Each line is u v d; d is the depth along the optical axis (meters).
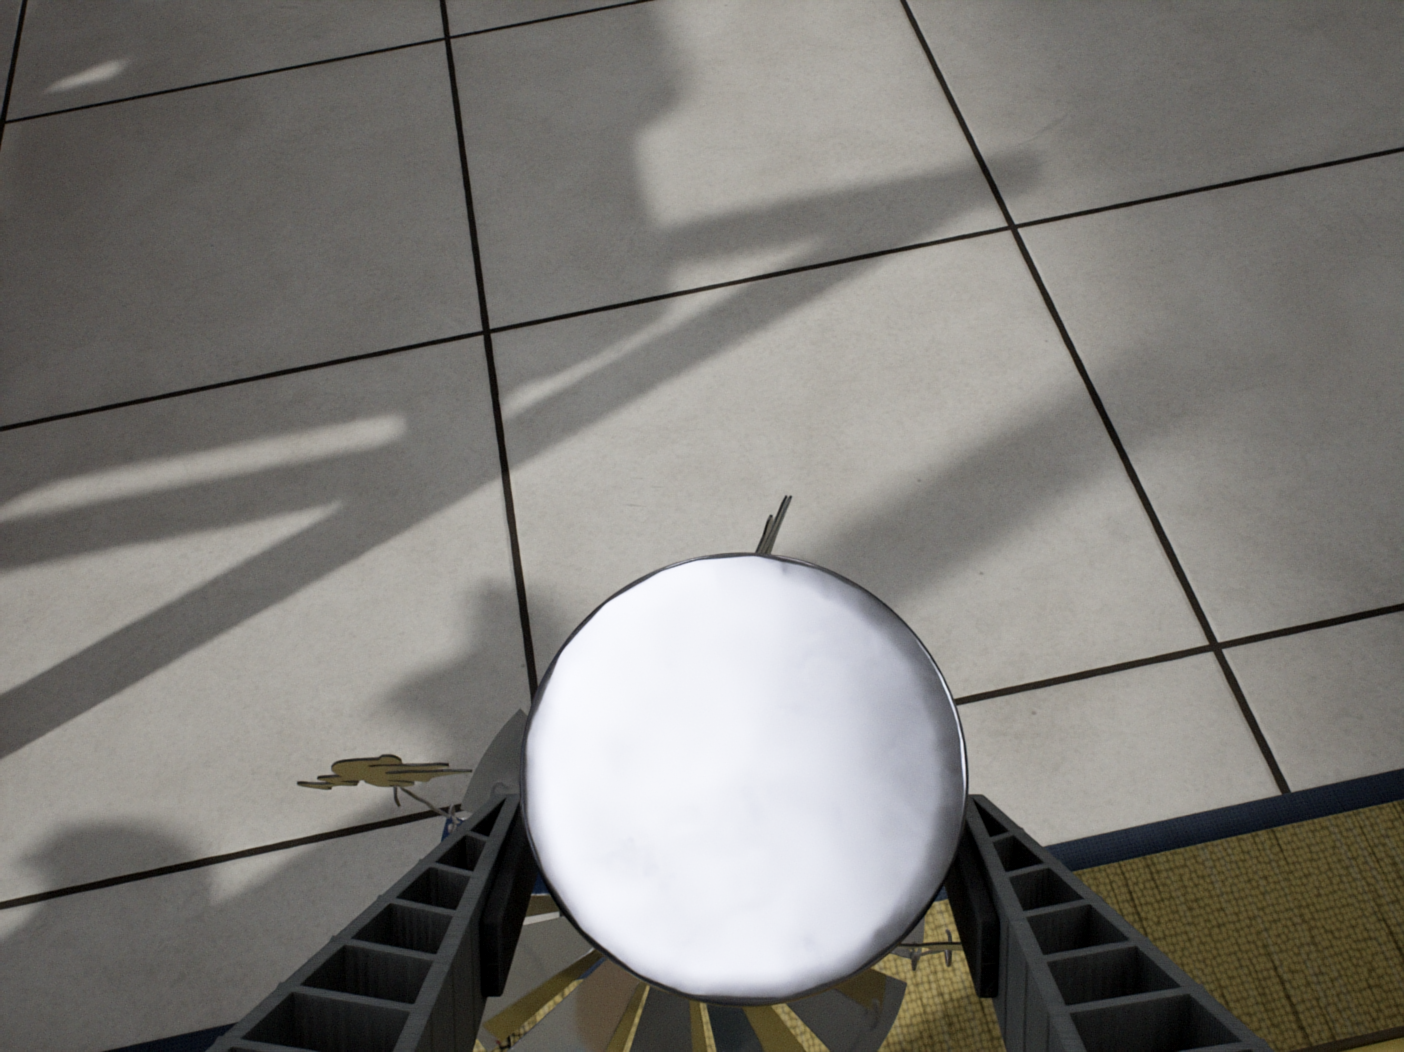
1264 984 0.897
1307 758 0.991
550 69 1.549
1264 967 0.903
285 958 0.971
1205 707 1.021
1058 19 1.521
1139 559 1.102
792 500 1.166
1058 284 1.286
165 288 1.392
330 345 1.323
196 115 1.557
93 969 0.978
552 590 1.134
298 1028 0.135
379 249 1.398
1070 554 1.110
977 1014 0.902
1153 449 1.164
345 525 1.193
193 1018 0.951
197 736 1.083
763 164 1.422
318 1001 0.134
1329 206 1.314
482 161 1.465
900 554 1.125
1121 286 1.277
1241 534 1.107
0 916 1.008
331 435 1.256
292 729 1.079
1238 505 1.123
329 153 1.496
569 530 1.169
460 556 1.163
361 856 1.011
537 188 1.431
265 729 1.081
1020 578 1.101
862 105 1.464
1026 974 0.140
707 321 1.298
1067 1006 0.131
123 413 1.295
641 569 1.139
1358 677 1.024
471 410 1.258
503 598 1.134
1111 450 1.168
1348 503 1.115
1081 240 1.317
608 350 1.287
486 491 1.201
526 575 1.145
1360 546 1.091
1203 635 1.056
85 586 1.179
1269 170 1.350
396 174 1.465
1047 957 0.141
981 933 0.154
